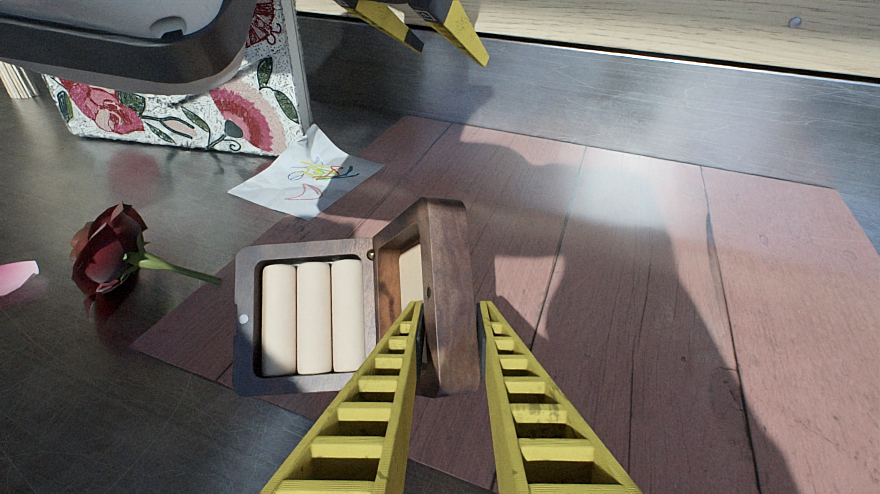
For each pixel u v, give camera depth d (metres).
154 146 0.472
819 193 0.427
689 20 0.396
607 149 0.493
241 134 0.448
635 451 0.220
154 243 0.342
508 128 0.520
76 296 0.296
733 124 0.435
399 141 0.494
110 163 0.440
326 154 0.459
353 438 0.080
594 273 0.326
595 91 0.463
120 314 0.284
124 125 0.464
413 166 0.449
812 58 0.380
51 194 0.393
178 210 0.379
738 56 0.398
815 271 0.335
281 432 0.225
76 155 0.451
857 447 0.225
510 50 0.470
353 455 0.079
